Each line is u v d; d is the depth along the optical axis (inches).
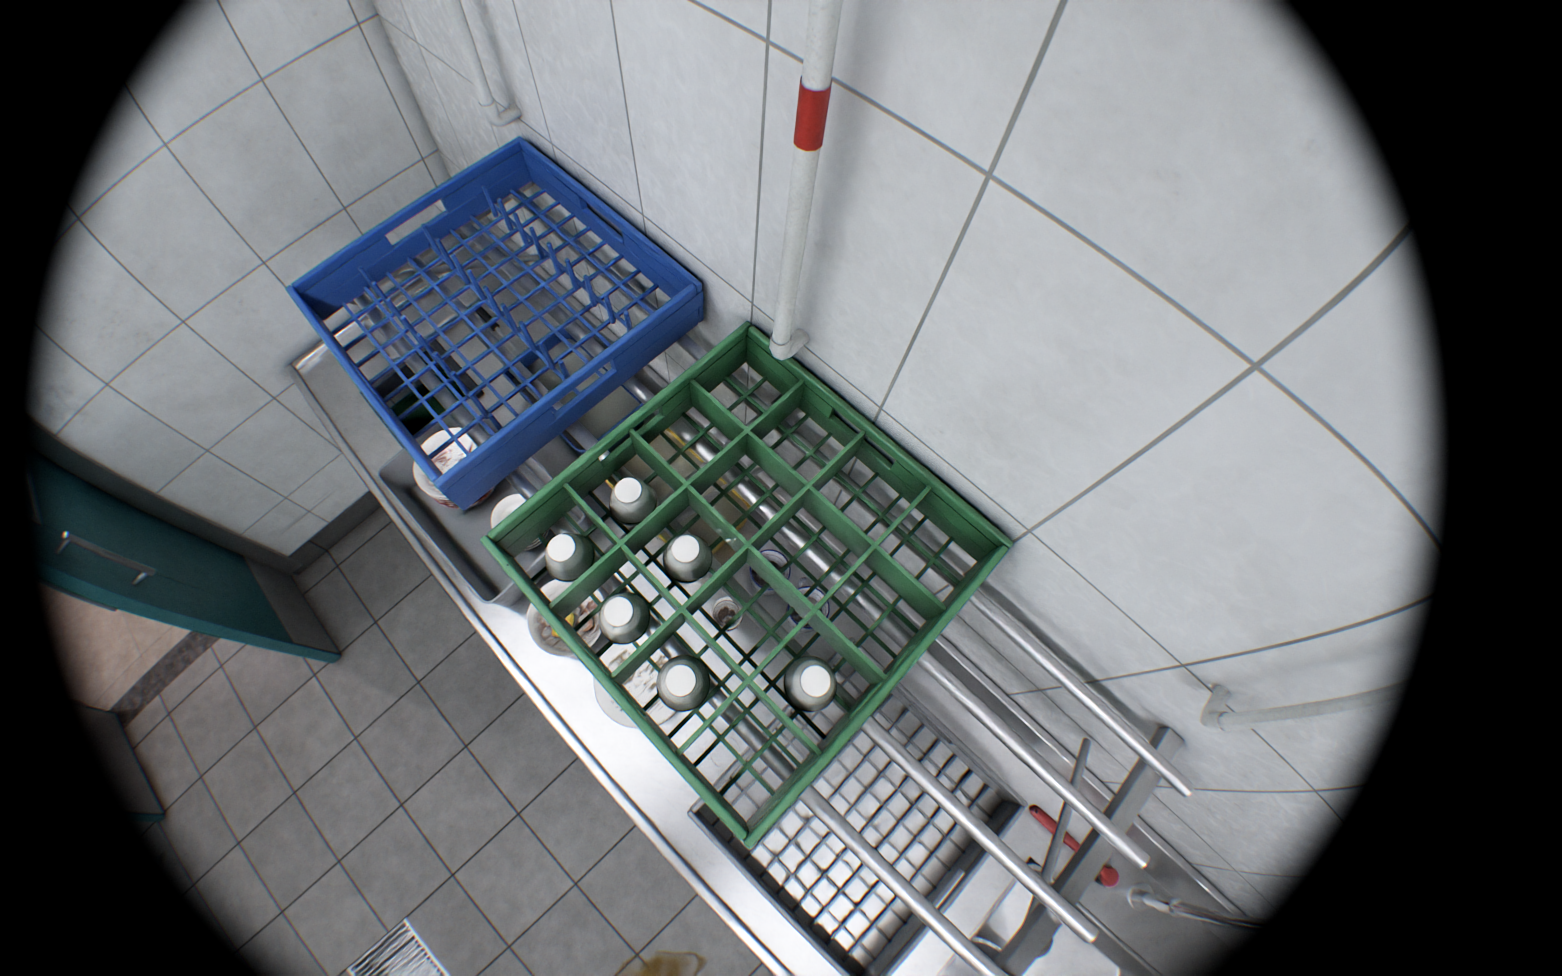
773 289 33.55
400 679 85.77
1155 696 31.41
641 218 39.62
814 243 28.26
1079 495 26.06
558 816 78.96
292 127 51.19
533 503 32.22
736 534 32.12
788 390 38.43
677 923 73.85
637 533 32.37
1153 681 30.67
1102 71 14.42
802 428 42.82
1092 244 18.03
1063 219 18.22
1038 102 16.30
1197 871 41.29
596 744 52.54
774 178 27.23
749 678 29.14
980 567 31.90
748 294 35.95
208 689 83.82
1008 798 48.99
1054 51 14.97
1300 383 15.54
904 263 24.81
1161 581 25.42
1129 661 31.25
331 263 39.17
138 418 56.75
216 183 49.13
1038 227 19.10
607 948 72.38
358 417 65.47
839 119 22.17
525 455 36.89
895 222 23.66
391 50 53.15
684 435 38.37
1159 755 30.72
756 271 33.61
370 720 83.25
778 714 28.68
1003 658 43.34
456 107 51.14
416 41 47.55
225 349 60.29
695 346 41.06
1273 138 12.33
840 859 48.57
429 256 73.04
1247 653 23.83
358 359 68.58
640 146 33.70
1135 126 14.74
